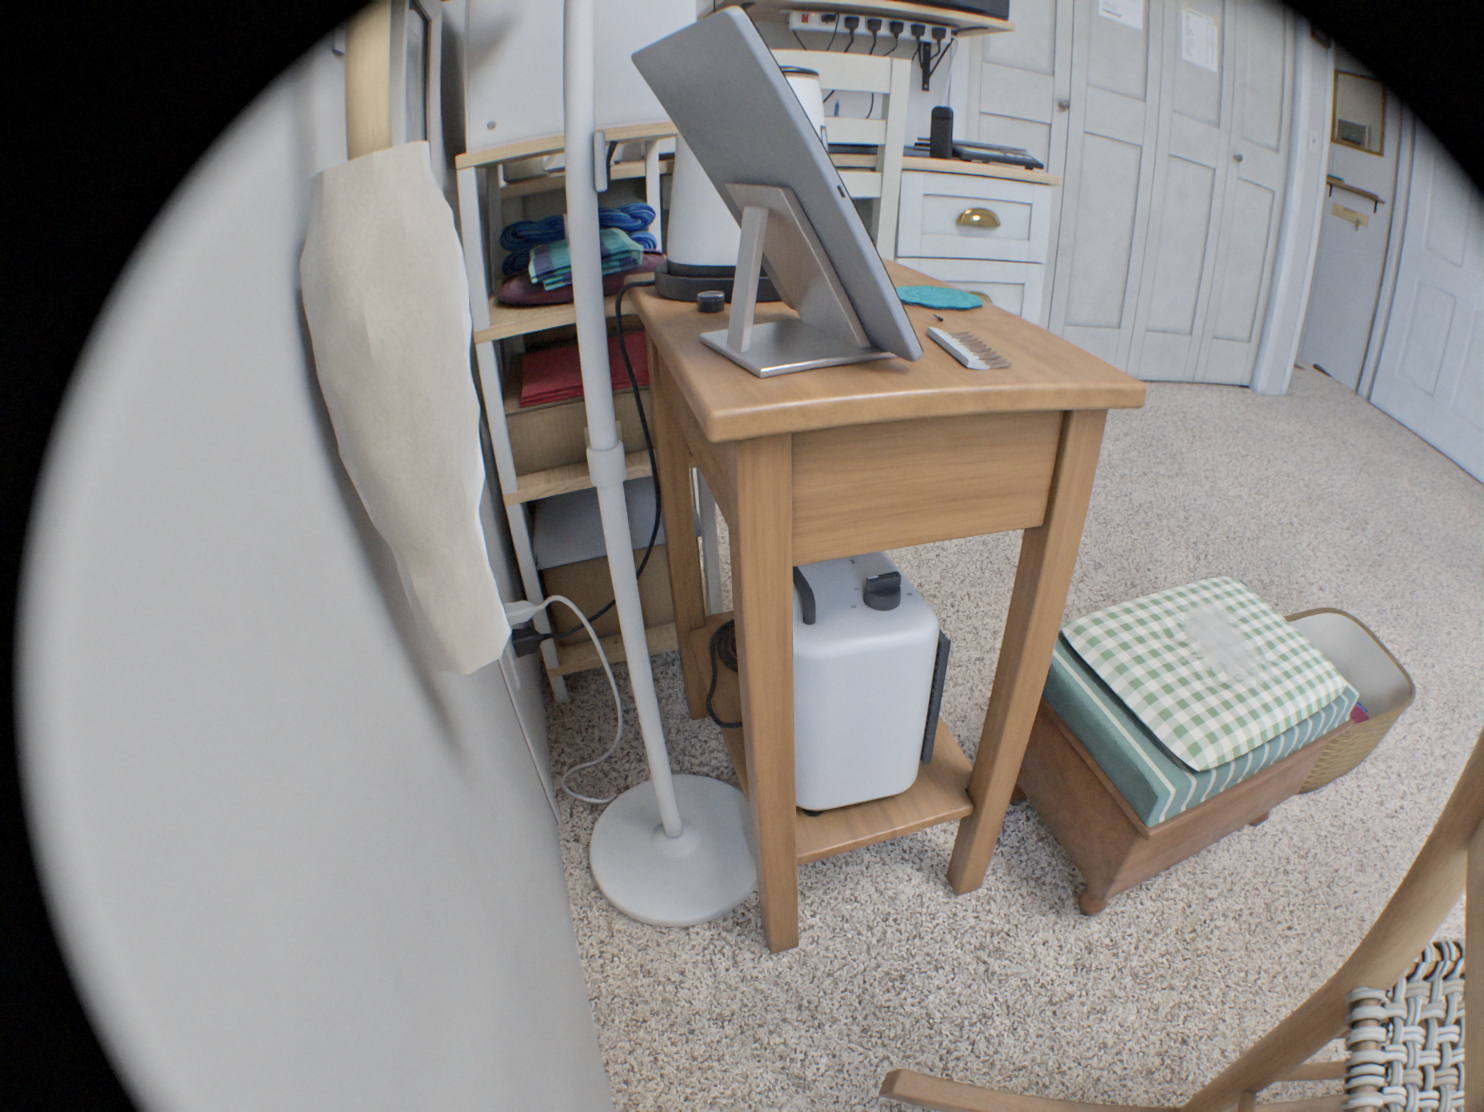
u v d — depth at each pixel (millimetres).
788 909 738
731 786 959
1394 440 2385
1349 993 363
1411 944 313
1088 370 451
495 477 947
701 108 332
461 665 371
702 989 759
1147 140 1692
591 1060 628
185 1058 95
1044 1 1302
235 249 162
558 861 840
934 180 1175
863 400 389
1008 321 538
